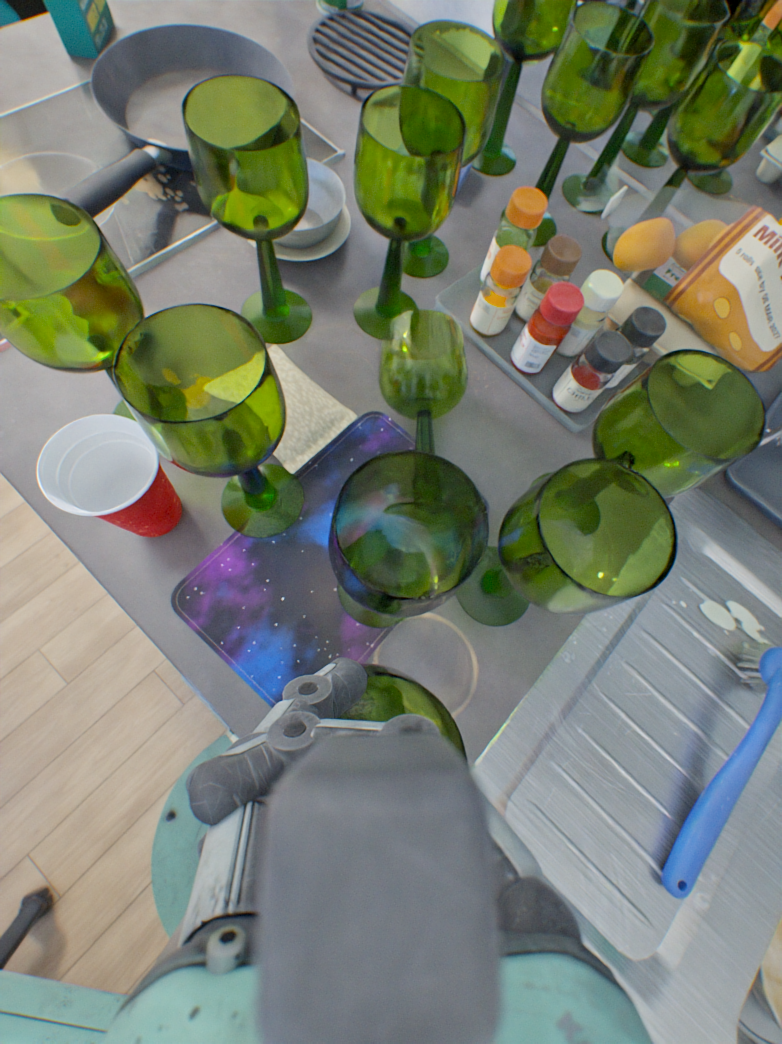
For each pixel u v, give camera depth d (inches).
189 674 15.07
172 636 15.38
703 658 17.74
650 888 14.95
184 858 40.49
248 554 16.49
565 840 15.02
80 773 43.12
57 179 20.84
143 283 19.82
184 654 15.25
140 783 43.46
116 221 20.48
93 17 23.19
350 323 20.51
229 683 15.13
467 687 16.04
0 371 17.68
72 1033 13.46
